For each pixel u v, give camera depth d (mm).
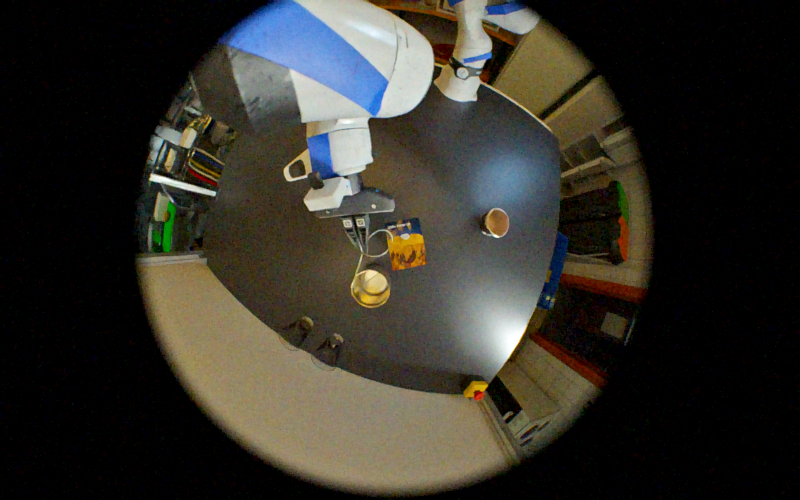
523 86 637
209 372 104
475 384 305
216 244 369
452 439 169
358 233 260
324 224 373
